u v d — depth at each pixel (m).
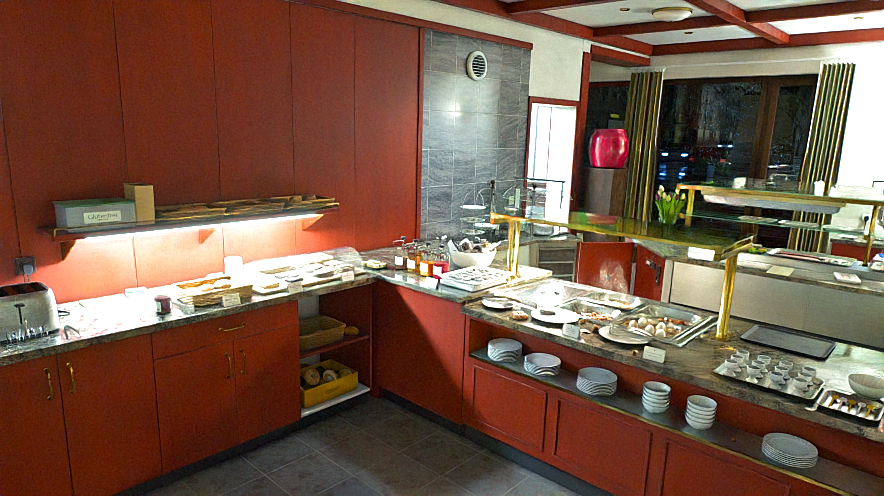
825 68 5.966
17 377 2.355
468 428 3.462
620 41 6.549
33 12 2.668
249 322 3.092
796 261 4.211
